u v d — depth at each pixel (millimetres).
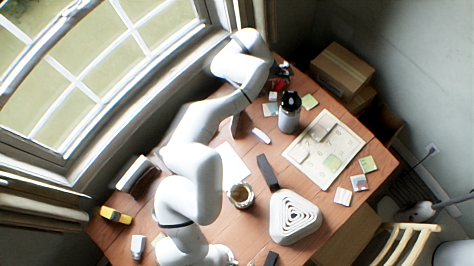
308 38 1614
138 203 1345
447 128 1342
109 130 1137
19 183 805
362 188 1269
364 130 1270
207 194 714
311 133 1271
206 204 731
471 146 1270
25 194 829
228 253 1314
